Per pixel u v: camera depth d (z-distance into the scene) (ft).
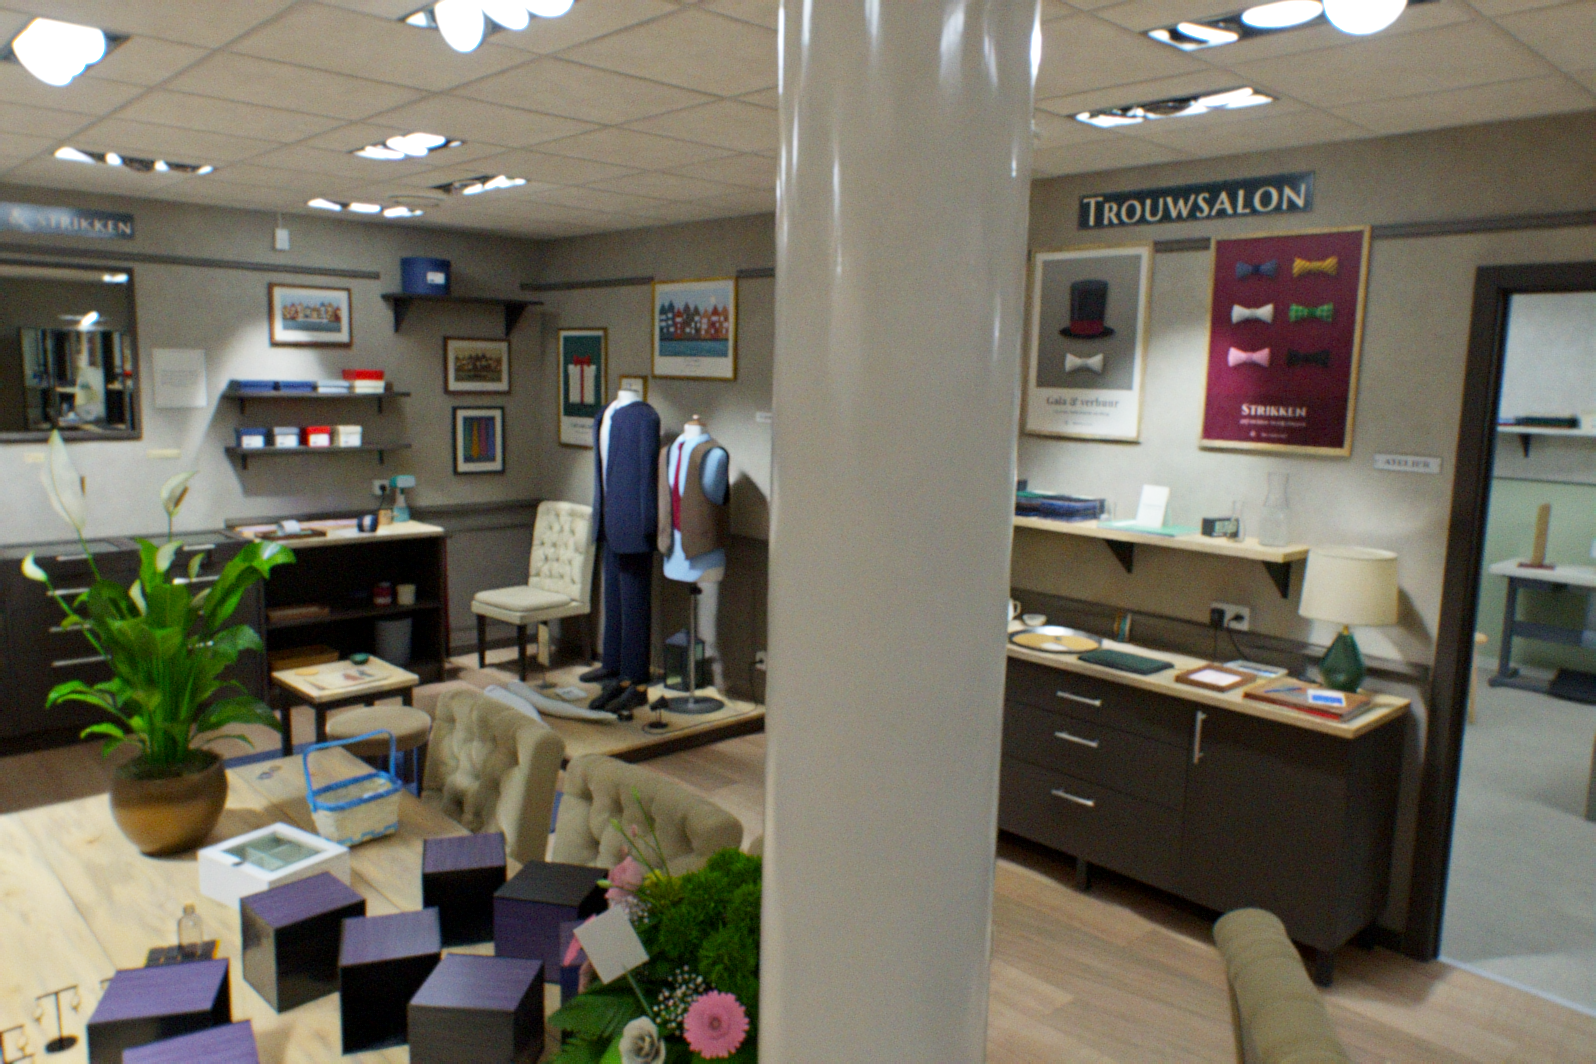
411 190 17.300
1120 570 14.395
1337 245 12.144
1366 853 11.640
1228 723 11.870
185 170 15.471
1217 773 12.004
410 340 22.157
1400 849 12.184
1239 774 11.826
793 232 1.463
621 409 19.671
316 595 21.455
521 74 10.168
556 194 17.340
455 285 22.652
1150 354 13.860
